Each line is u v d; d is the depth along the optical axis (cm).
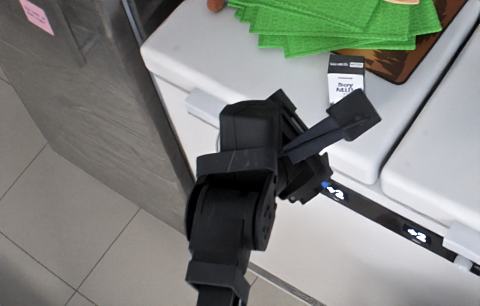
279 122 77.8
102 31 121.3
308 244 150.5
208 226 69.1
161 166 159.6
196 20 124.0
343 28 117.6
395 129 112.7
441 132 112.2
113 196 206.8
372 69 118.1
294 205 137.8
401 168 108.8
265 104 79.6
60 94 162.2
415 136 111.8
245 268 71.8
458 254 115.7
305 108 114.4
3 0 137.6
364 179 112.4
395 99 115.4
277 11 119.8
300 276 170.9
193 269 67.0
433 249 119.2
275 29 117.8
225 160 74.1
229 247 68.2
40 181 209.0
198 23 123.7
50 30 134.5
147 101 139.6
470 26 124.6
